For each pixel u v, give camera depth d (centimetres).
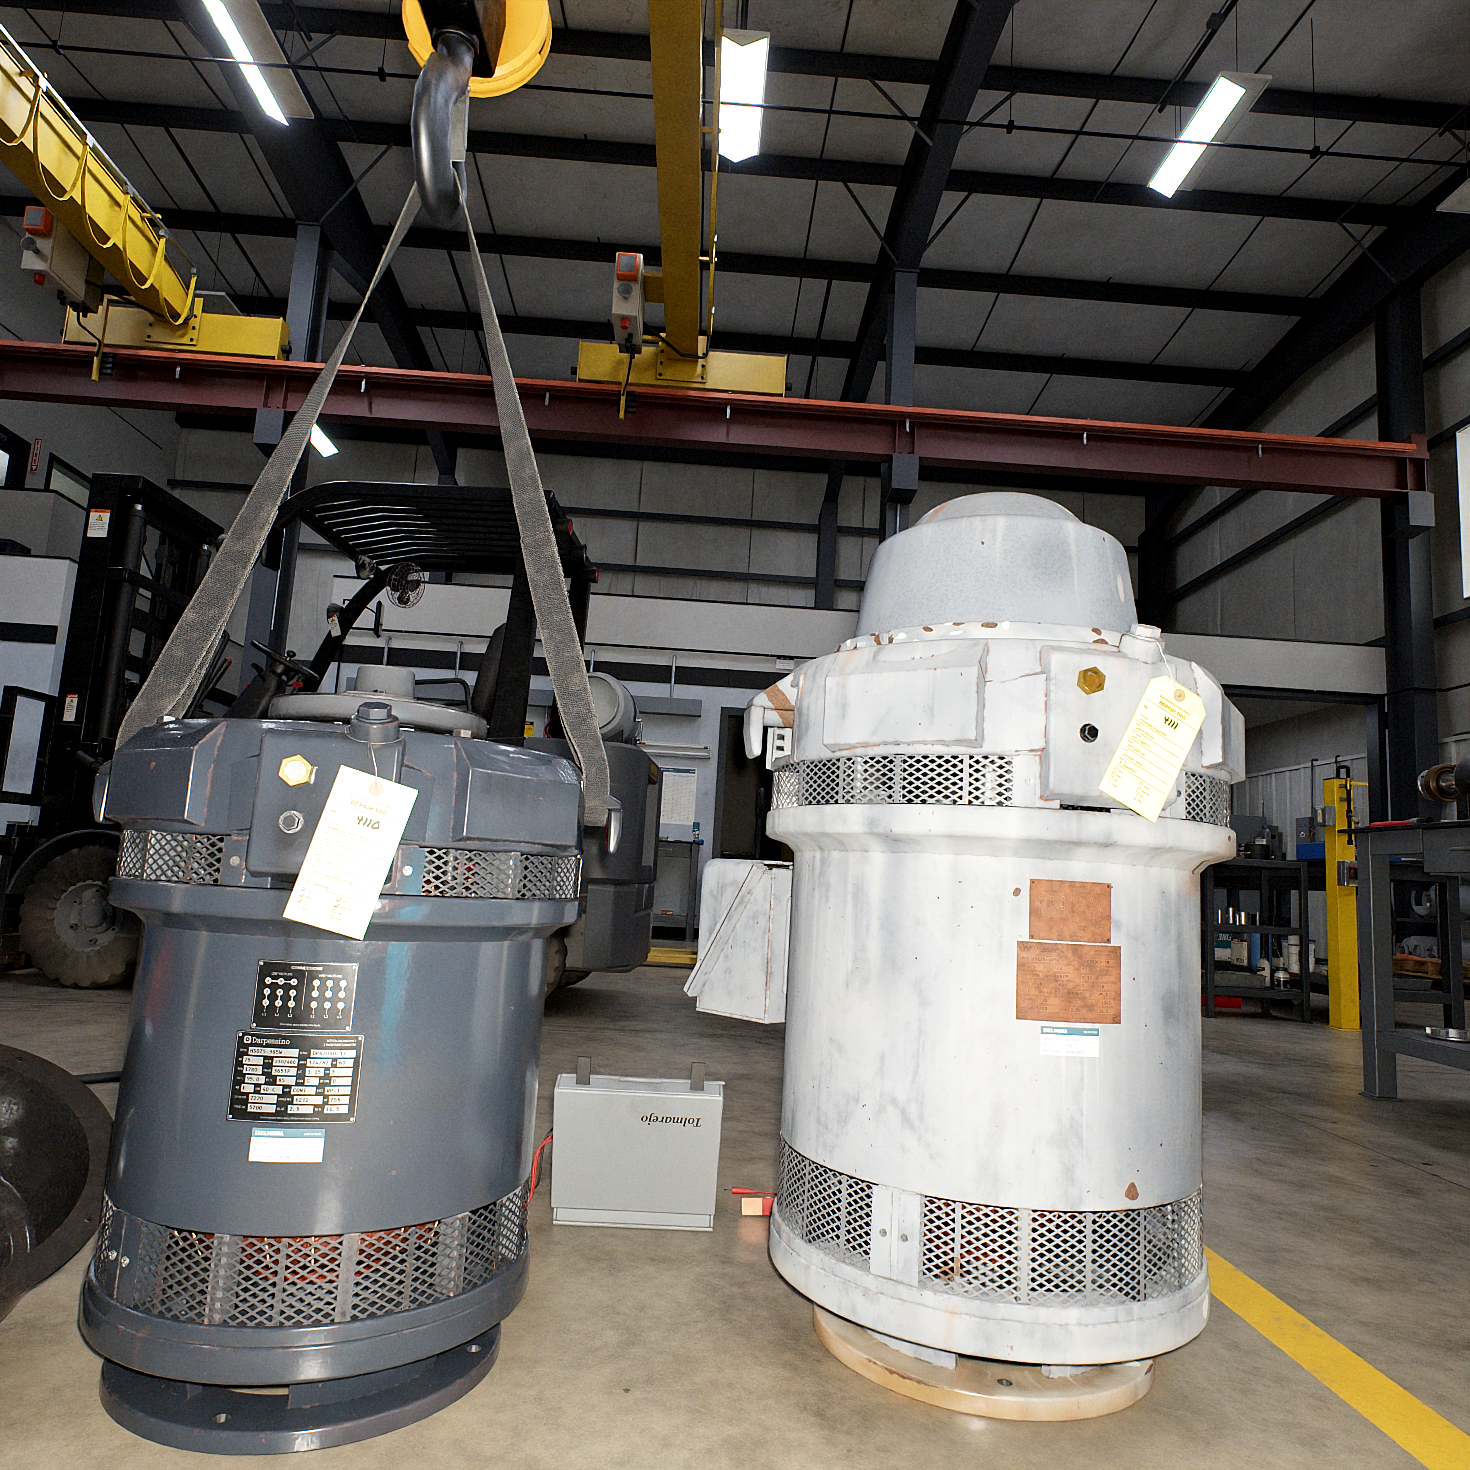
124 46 943.4
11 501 1132.9
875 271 1182.2
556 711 526.9
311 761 102.9
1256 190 1060.4
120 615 456.9
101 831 413.4
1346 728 1161.3
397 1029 106.9
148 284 865.7
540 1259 154.2
